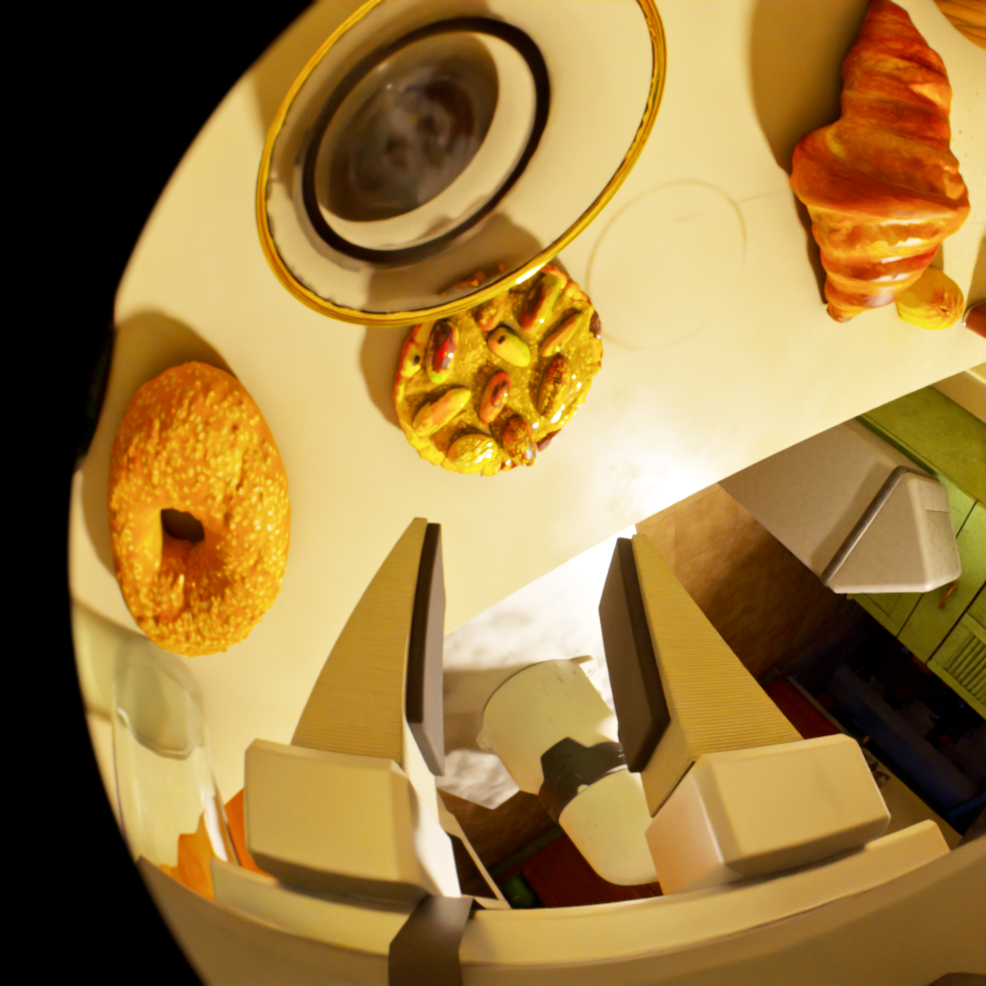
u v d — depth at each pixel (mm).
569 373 134
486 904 1090
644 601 58
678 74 92
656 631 54
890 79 110
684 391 200
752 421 248
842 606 4181
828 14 95
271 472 66
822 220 157
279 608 95
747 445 259
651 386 185
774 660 3790
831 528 1354
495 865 2432
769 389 240
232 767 79
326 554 107
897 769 5889
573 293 121
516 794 2122
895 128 124
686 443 223
